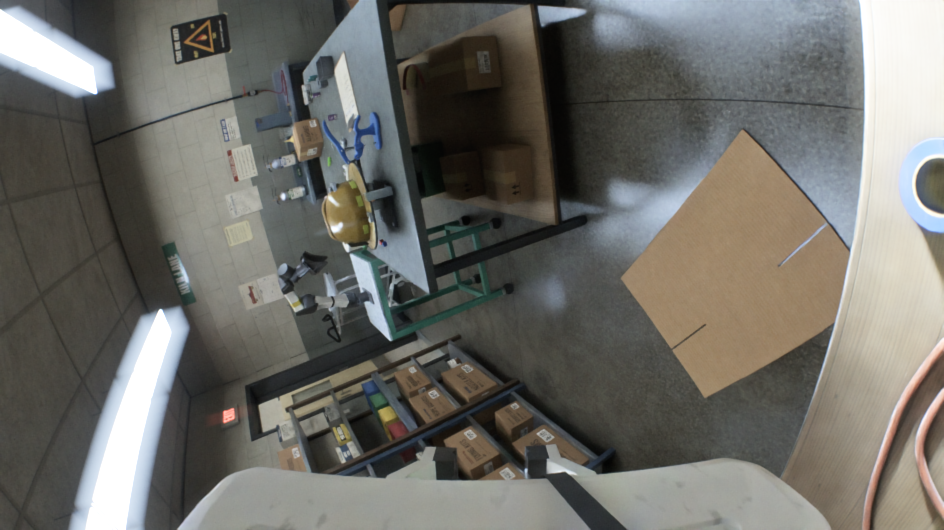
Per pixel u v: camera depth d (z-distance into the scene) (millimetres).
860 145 803
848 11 675
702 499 109
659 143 1410
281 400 6527
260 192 3899
